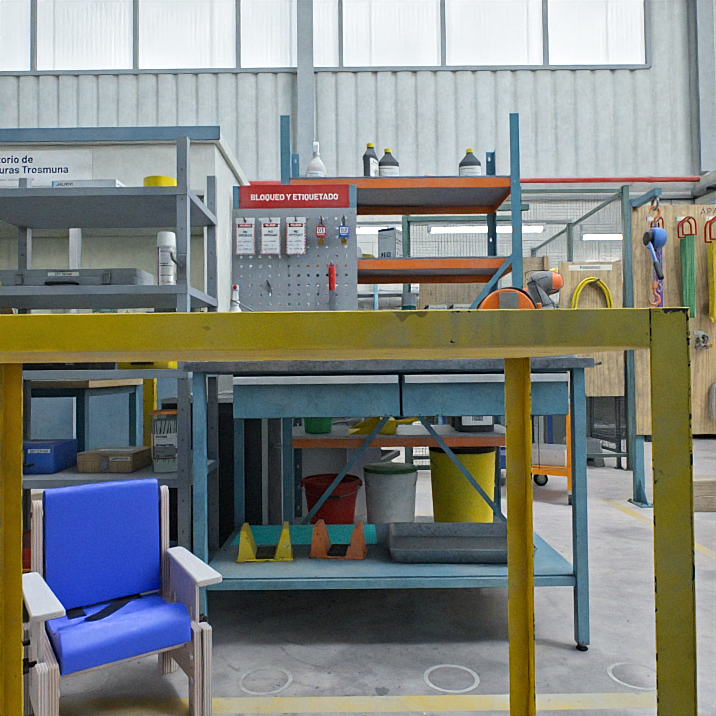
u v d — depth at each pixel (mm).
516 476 868
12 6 7530
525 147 7441
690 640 438
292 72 7465
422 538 2137
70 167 4345
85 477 1995
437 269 2735
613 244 7354
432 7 7532
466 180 2489
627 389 4791
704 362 3616
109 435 4305
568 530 3039
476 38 7523
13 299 2081
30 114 7448
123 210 2166
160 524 1646
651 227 3595
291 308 2375
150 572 1613
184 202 1983
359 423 2813
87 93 7455
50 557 1480
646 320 444
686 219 3636
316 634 1873
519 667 862
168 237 2077
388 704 1475
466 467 2540
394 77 7496
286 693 1531
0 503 861
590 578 2343
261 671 1643
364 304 7335
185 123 7446
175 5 7531
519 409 870
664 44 7472
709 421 3608
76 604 1506
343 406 1759
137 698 1513
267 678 1605
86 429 2504
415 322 444
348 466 2453
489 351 533
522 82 7460
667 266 3630
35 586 1358
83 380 2466
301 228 2349
